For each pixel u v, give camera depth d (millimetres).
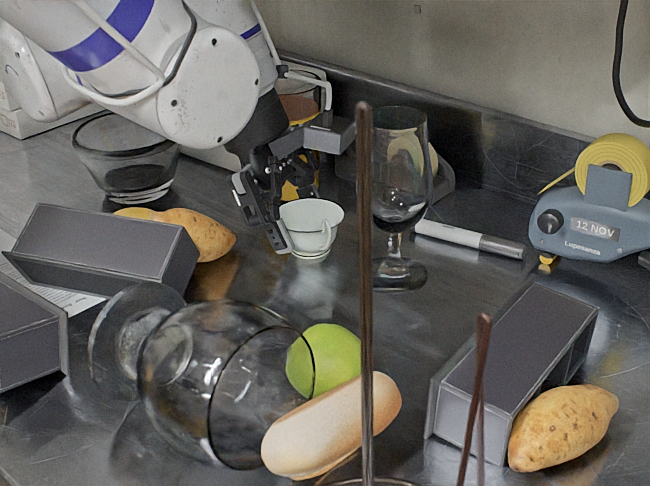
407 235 992
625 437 698
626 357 787
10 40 741
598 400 675
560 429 649
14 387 780
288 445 616
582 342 787
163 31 643
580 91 961
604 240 866
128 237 862
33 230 890
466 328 833
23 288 805
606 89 938
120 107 718
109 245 861
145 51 639
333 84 1206
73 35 608
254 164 896
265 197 912
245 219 897
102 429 728
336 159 1115
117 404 755
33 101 773
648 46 886
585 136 970
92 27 607
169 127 673
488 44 1023
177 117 668
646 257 864
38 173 1171
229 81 689
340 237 993
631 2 881
